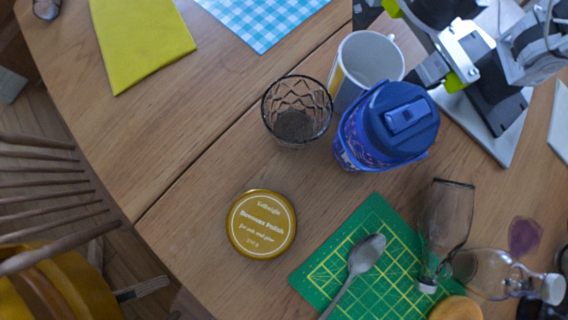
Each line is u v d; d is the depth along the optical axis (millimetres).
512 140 329
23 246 514
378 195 318
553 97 358
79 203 522
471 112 335
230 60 351
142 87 342
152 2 367
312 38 359
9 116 1109
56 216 1019
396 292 296
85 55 353
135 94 340
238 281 299
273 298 296
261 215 281
